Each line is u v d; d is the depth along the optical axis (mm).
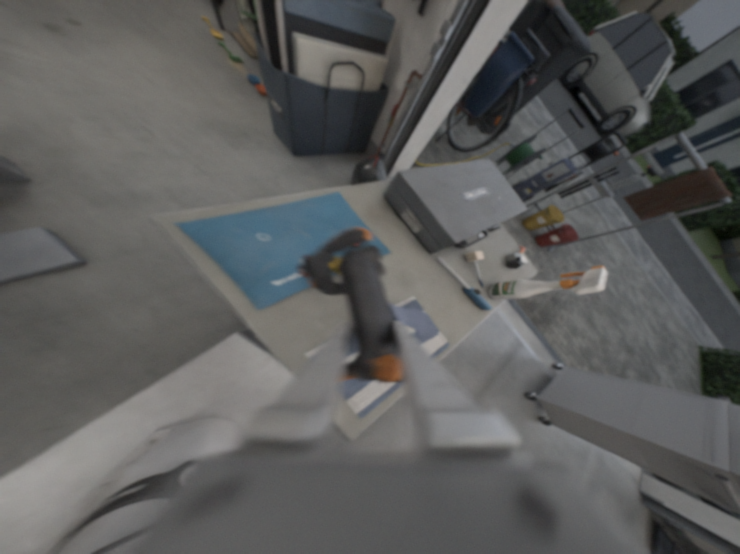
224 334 815
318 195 407
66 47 880
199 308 806
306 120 1000
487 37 758
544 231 2324
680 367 2862
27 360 601
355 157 1413
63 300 665
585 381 1365
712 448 813
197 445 275
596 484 1455
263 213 339
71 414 606
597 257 2777
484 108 1491
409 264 454
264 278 310
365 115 1137
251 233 322
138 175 852
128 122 895
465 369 1269
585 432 1158
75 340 651
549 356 1669
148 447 286
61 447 262
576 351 1861
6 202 676
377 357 120
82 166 785
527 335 1629
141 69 985
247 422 57
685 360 3037
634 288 3035
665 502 1534
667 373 2602
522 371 1481
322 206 391
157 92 984
